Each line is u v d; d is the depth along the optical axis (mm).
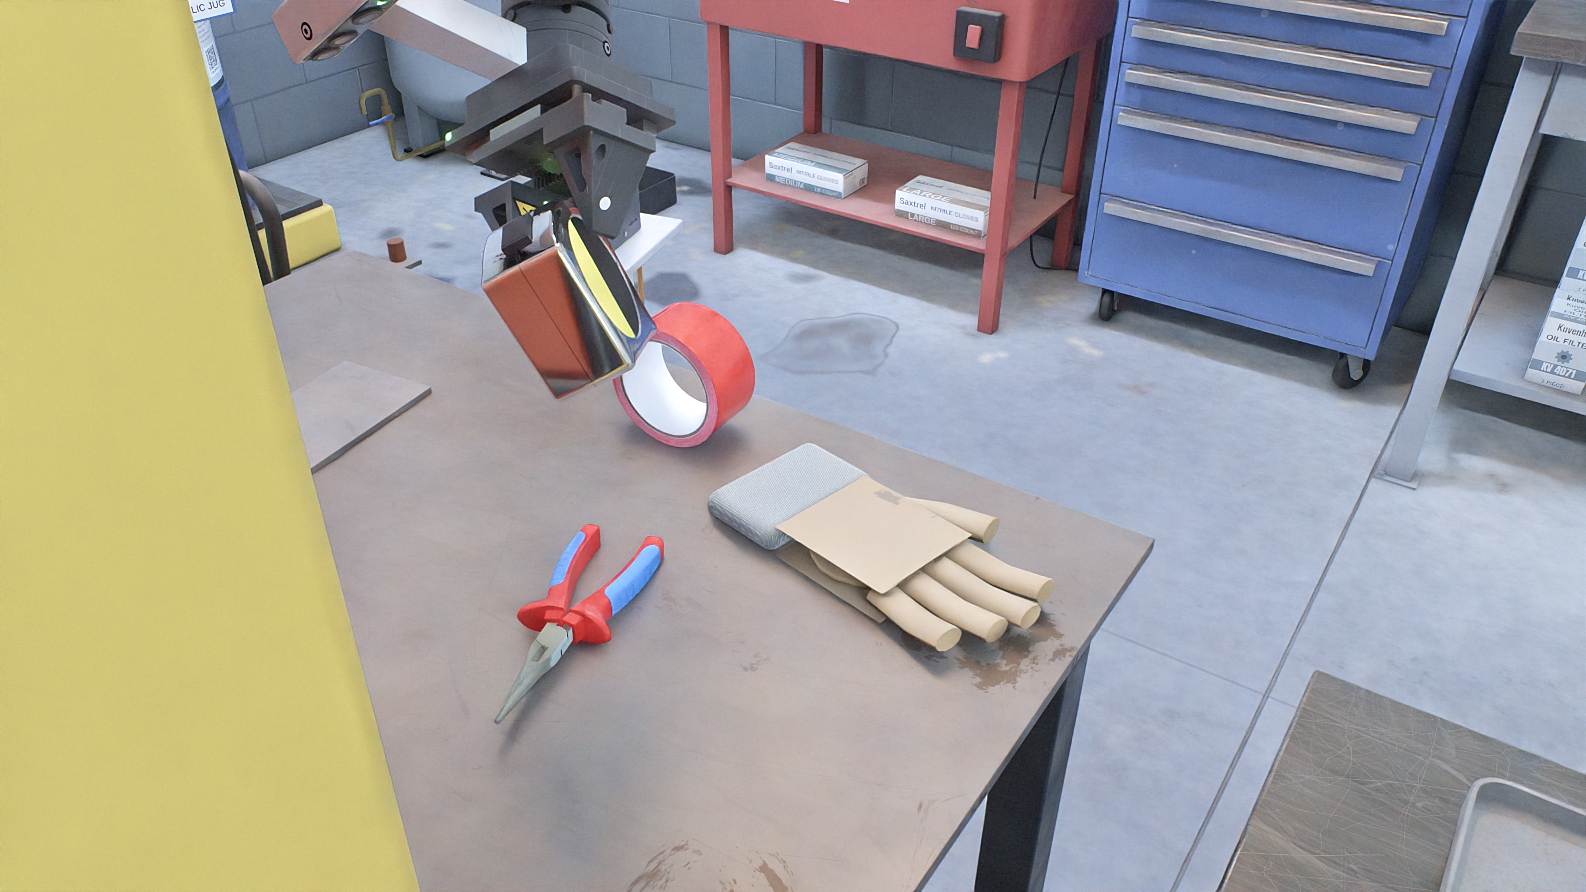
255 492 74
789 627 824
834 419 2638
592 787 709
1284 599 2158
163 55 61
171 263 65
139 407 66
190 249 66
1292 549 2276
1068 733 993
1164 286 2807
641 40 3924
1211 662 2025
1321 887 726
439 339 1152
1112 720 1915
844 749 734
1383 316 2561
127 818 74
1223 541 2295
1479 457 2536
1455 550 2278
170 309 66
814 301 3100
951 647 787
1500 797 769
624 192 602
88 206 60
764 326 2987
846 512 887
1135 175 2722
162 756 75
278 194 3268
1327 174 2492
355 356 1124
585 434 1018
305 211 3217
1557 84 1991
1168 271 2784
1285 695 1963
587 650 803
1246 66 2483
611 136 581
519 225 572
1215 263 2713
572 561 848
